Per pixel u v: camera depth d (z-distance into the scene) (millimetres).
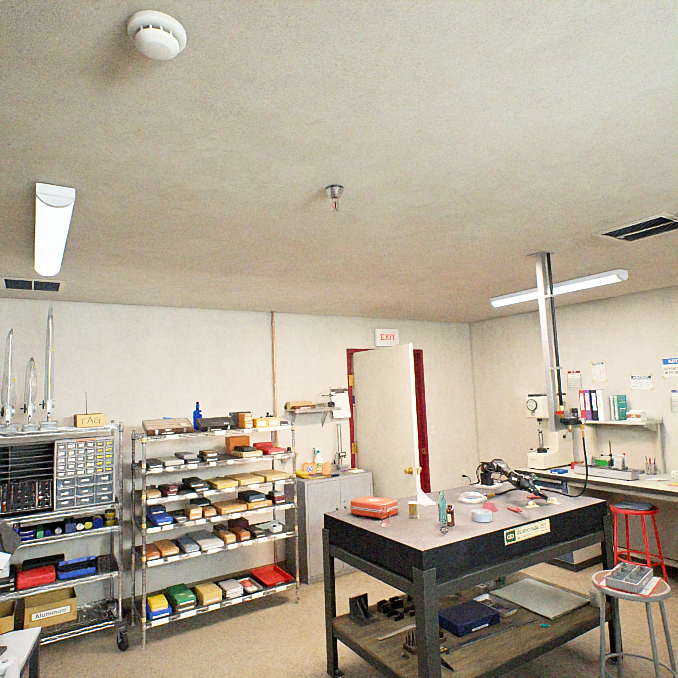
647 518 4557
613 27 1141
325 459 5111
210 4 1026
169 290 3755
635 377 4671
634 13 1100
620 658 2693
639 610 3648
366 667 3046
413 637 2634
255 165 1757
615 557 4124
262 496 4037
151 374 4291
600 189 2109
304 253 2900
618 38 1178
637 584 2421
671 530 4385
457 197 2133
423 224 2469
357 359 5322
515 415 5822
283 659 3176
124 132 1505
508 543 2574
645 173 1963
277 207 2164
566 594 3155
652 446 4532
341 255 2976
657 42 1198
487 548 2492
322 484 4557
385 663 2493
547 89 1372
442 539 2421
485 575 2460
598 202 2262
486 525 2631
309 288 3890
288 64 1223
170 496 3567
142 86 1286
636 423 4350
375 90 1345
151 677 3033
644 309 4615
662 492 3759
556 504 3019
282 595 4180
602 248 3058
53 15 1038
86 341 4049
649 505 4093
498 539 2540
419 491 3212
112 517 3488
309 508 4461
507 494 3346
